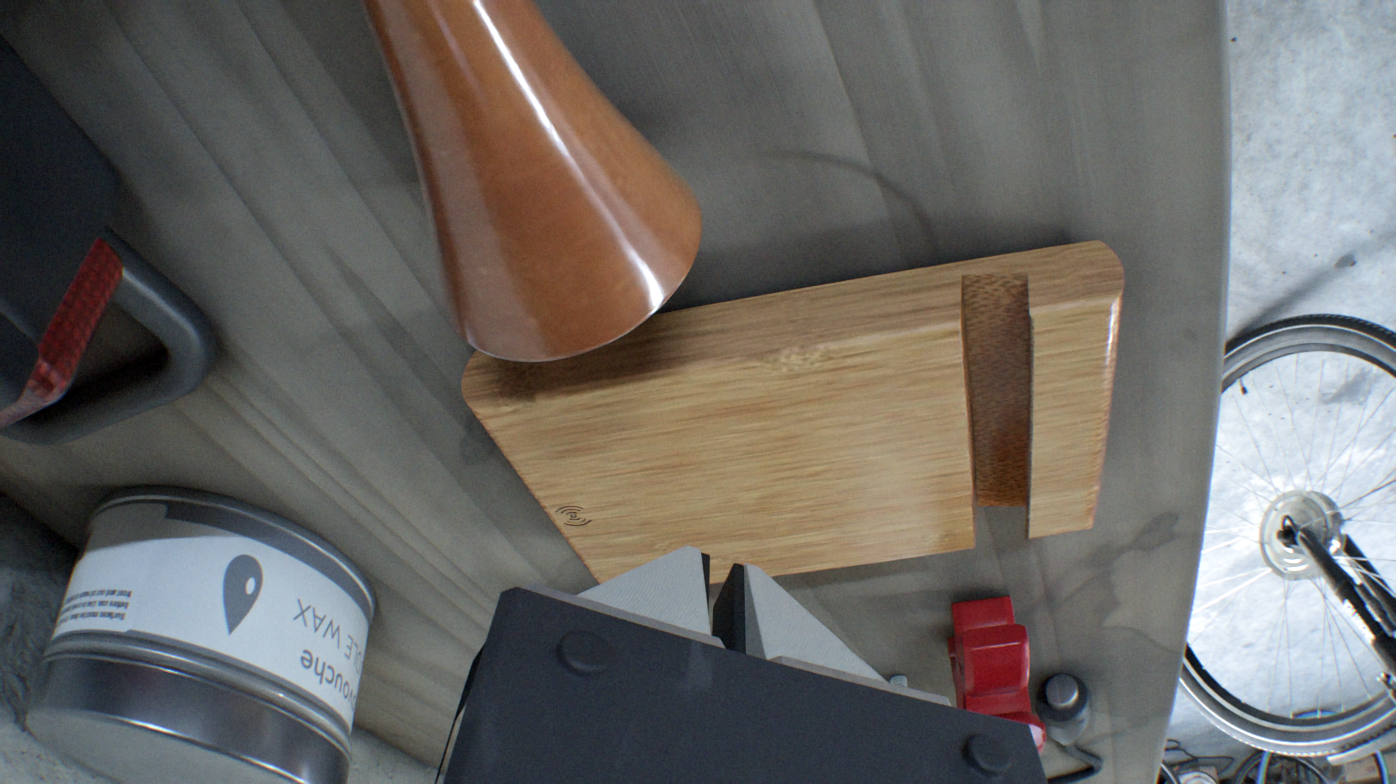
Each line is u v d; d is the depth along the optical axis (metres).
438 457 0.225
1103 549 0.259
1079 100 0.145
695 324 0.179
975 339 0.182
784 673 0.109
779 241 0.171
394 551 0.261
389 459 0.226
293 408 0.211
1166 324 0.186
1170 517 0.246
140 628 0.212
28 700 0.238
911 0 0.133
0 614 0.237
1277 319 1.433
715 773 0.091
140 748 0.213
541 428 0.186
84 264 0.148
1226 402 1.609
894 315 0.167
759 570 0.168
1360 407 1.617
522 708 0.090
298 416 0.213
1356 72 1.045
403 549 0.260
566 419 0.184
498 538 0.254
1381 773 2.905
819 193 0.163
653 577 0.151
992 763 0.103
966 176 0.159
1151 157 0.153
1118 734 0.395
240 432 0.218
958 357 0.169
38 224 0.130
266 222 0.167
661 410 0.181
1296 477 1.808
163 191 0.159
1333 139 1.137
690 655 0.106
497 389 0.182
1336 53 1.027
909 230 0.169
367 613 0.276
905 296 0.170
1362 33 0.996
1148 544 0.257
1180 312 0.183
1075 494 0.204
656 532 0.216
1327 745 1.179
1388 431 1.680
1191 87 0.141
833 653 0.146
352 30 0.136
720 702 0.101
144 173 0.156
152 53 0.136
